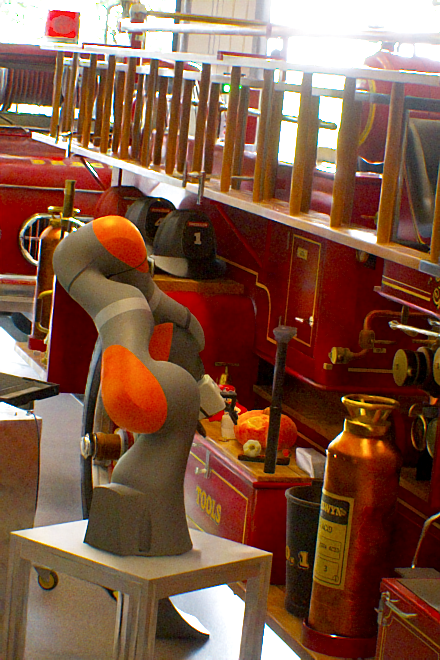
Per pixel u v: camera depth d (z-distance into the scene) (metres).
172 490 4.423
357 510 4.433
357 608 4.469
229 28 6.115
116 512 4.364
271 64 5.224
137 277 4.638
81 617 6.306
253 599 4.518
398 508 4.837
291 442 5.347
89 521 4.423
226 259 6.315
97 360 6.896
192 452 5.560
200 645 6.125
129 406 4.341
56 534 4.505
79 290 4.543
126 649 4.815
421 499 4.697
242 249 6.155
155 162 6.808
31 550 4.441
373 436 4.451
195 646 6.109
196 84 11.695
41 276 8.056
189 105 6.467
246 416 5.350
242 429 5.315
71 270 4.561
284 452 5.265
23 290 9.723
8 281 9.683
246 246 5.779
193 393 4.430
